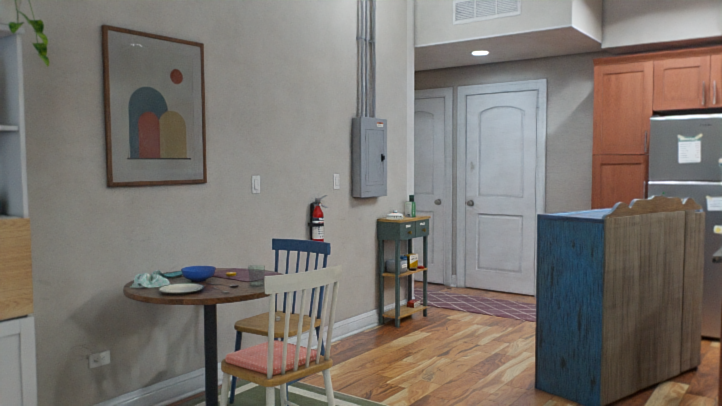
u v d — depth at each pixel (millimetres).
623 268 3325
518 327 4967
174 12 3366
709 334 4545
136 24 3180
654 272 3527
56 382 2905
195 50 3468
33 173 2784
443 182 6657
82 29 2946
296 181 4221
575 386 3396
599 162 5094
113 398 3146
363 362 4100
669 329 3668
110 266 3110
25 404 2441
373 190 4809
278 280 2422
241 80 3780
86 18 2960
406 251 5423
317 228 4301
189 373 3531
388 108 5110
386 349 4387
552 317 3499
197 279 3005
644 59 4843
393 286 5271
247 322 3381
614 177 5038
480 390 3585
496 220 6319
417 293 6278
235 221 3782
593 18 5032
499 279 6333
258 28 3880
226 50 3675
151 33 3254
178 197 3432
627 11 5118
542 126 5966
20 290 2409
